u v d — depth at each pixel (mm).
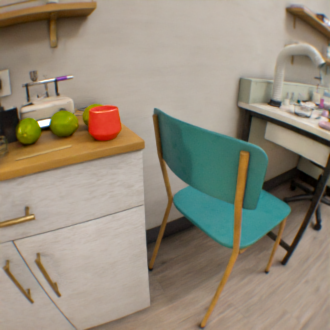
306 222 845
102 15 599
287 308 758
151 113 859
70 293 519
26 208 357
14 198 344
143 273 634
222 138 427
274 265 1006
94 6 482
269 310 769
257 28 927
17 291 424
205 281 956
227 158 444
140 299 705
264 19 922
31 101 493
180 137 518
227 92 1007
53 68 605
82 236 459
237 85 1021
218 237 642
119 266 564
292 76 1233
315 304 734
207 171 497
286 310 749
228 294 879
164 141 625
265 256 1070
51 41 556
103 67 688
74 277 500
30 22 495
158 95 839
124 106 790
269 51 1035
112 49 673
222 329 718
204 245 1174
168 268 1033
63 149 384
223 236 644
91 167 404
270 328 683
